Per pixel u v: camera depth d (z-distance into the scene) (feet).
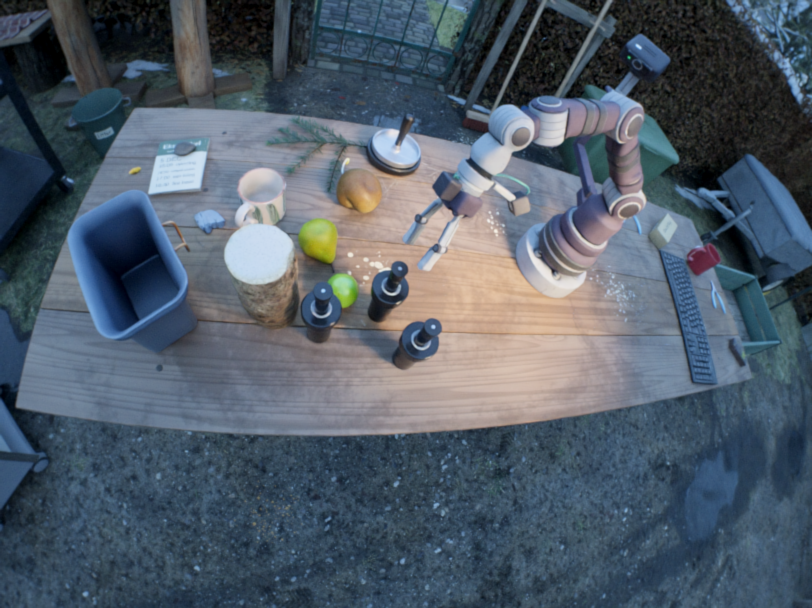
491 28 6.300
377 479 3.753
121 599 2.231
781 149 9.067
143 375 1.383
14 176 3.006
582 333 2.325
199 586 2.626
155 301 1.533
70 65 3.712
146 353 1.429
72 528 2.344
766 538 5.093
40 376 1.165
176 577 2.582
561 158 7.965
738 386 6.805
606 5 4.840
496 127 1.100
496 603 3.416
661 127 8.907
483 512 3.916
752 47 5.544
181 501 2.965
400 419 1.704
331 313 1.483
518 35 6.550
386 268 2.055
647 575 4.044
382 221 2.196
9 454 1.883
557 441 4.641
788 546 5.222
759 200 7.739
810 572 5.103
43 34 3.581
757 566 4.679
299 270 1.879
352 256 2.020
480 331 2.068
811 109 6.856
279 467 3.483
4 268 3.048
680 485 4.967
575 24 6.056
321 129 2.341
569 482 4.413
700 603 3.997
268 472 3.422
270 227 1.337
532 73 7.366
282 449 3.579
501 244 2.433
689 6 5.167
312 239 1.756
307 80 6.411
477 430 4.373
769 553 4.934
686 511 4.768
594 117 1.131
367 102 6.592
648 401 2.269
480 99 8.012
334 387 1.673
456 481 4.002
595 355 2.280
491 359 2.010
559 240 2.080
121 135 1.864
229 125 2.175
